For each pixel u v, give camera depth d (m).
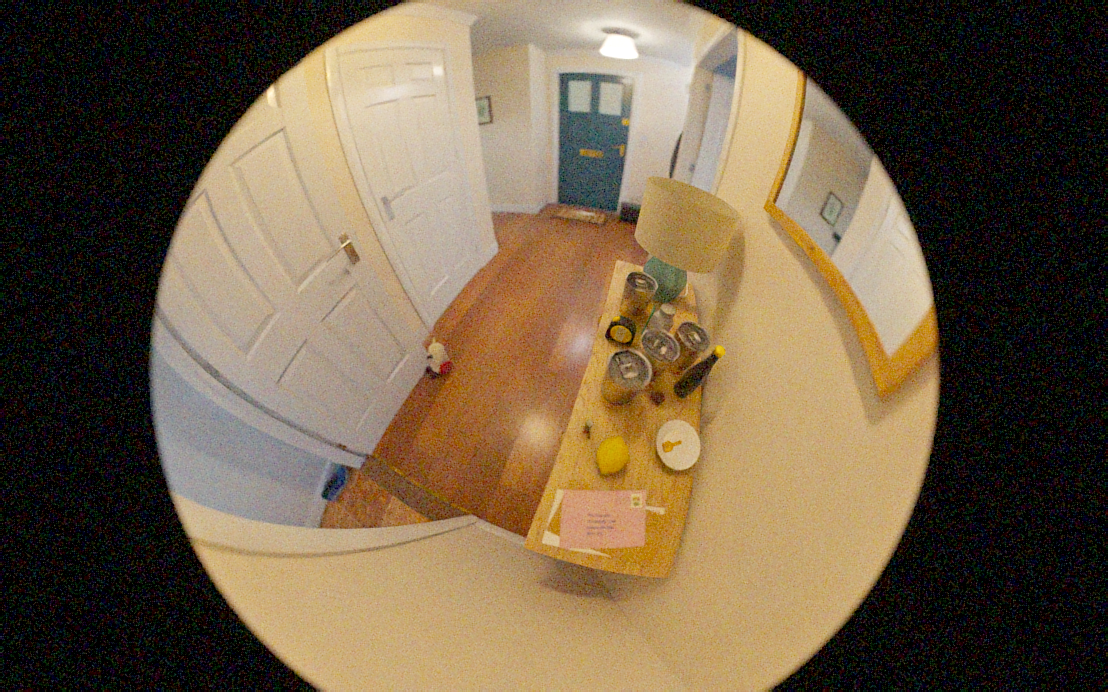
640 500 0.378
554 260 2.080
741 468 0.277
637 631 0.254
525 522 1.007
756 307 0.337
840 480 0.082
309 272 0.537
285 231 0.361
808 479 0.132
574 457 0.433
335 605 0.095
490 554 0.597
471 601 0.281
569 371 1.453
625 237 2.371
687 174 1.132
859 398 0.084
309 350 0.650
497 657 0.140
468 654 0.130
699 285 0.681
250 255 0.263
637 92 1.181
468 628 0.193
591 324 1.651
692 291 0.690
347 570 0.179
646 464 0.418
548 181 2.657
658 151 1.786
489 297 1.820
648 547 0.328
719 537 0.246
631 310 0.584
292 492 0.692
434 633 0.150
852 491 0.059
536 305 1.757
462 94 0.763
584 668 0.136
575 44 0.667
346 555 0.214
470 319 1.699
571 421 0.471
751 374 0.327
